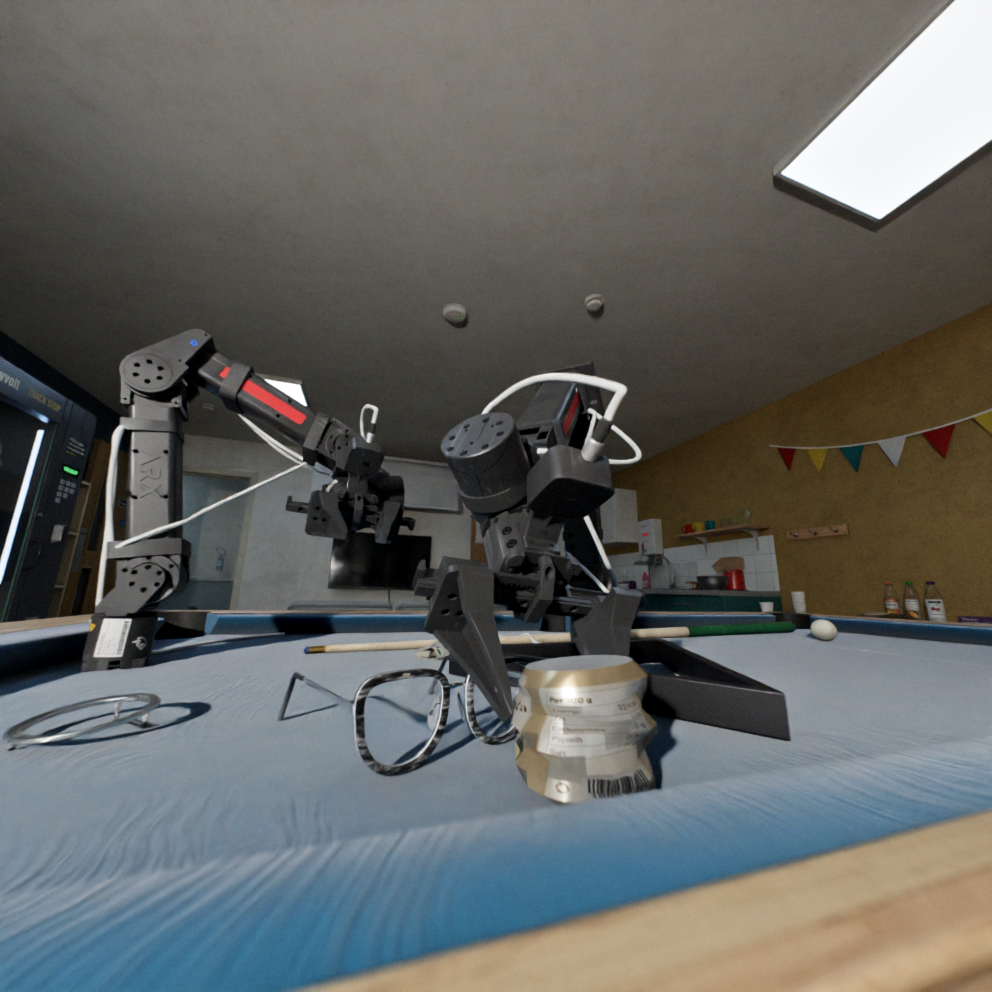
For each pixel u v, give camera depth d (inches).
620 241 72.62
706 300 86.79
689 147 57.10
